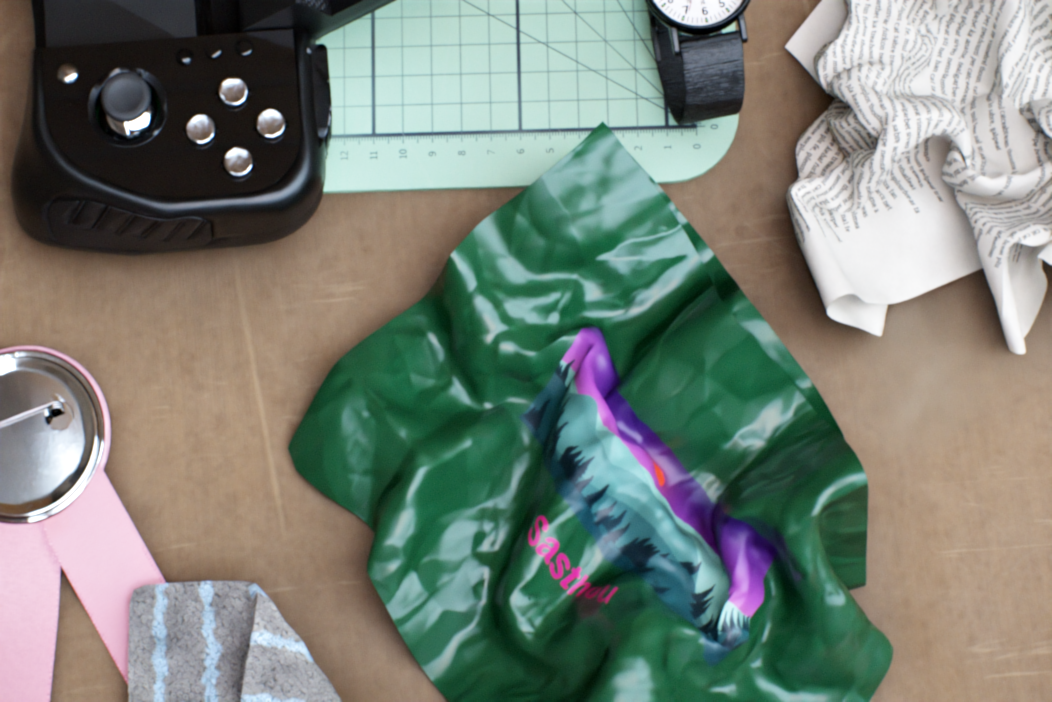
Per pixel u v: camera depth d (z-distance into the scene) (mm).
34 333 876
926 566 851
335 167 889
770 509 808
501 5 905
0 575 848
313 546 854
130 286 880
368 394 846
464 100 895
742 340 843
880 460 861
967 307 875
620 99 895
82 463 858
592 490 830
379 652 844
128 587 848
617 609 809
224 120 848
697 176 888
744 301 849
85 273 882
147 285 880
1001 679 840
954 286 877
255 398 869
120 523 851
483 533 849
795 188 856
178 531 856
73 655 845
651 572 828
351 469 850
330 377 854
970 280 878
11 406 864
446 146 891
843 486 802
